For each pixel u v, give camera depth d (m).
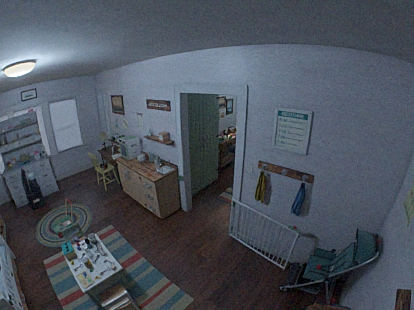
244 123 1.997
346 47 1.152
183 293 1.766
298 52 1.440
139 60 2.695
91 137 4.572
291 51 1.475
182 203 3.195
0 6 0.158
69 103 3.854
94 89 4.313
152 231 2.717
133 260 2.155
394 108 1.050
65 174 4.097
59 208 2.944
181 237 2.634
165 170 2.934
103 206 3.199
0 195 2.510
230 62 1.888
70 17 0.585
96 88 4.309
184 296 1.729
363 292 0.995
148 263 2.139
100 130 4.755
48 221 2.541
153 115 2.991
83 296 1.471
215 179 4.256
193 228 2.825
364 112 1.241
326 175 1.609
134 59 2.513
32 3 0.298
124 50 1.714
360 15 0.521
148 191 2.875
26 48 0.723
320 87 1.426
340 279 1.697
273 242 2.029
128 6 0.650
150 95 2.895
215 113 3.595
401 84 0.945
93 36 1.003
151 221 2.934
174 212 3.185
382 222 1.298
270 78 1.686
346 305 1.168
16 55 0.742
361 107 1.247
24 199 2.749
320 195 1.695
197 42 1.618
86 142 4.457
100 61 2.211
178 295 1.736
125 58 2.297
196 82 2.250
